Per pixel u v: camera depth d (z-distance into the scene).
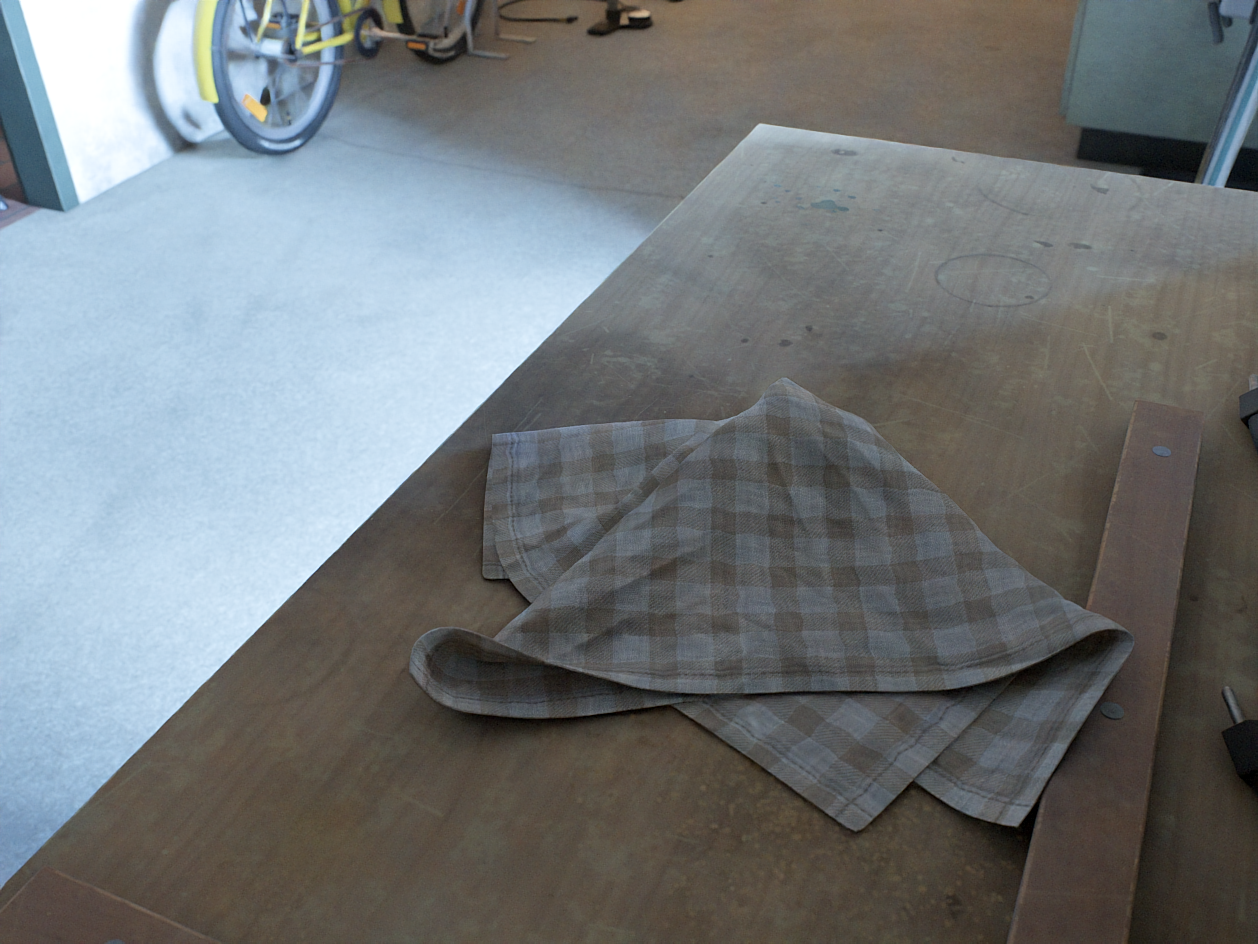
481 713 0.426
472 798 0.408
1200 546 0.504
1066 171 0.811
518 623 0.461
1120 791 0.385
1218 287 0.679
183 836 0.399
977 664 0.440
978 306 0.668
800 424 0.524
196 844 0.396
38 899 0.362
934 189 0.792
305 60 3.516
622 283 0.698
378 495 1.965
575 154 3.081
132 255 2.676
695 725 0.432
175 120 3.118
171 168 3.063
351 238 2.721
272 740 0.430
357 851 0.392
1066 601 0.443
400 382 2.236
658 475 0.514
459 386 2.221
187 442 2.096
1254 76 1.917
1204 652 0.455
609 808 0.404
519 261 2.614
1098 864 0.364
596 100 3.387
